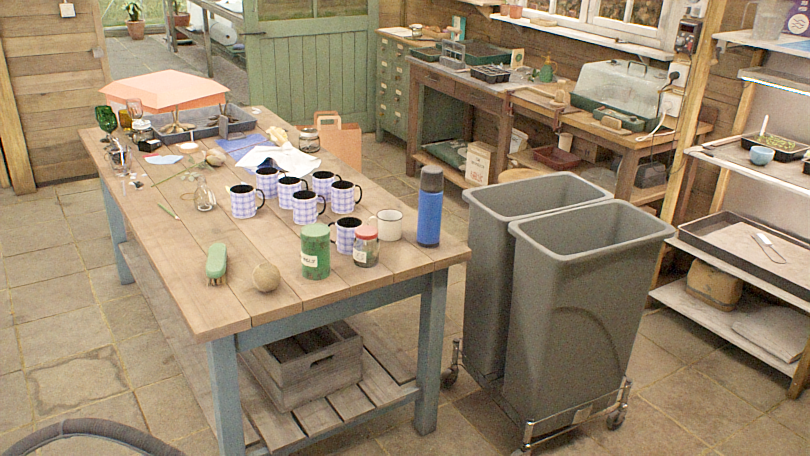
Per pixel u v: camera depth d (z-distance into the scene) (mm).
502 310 2335
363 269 1957
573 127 3262
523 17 4163
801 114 2847
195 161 2683
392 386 2321
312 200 2176
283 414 2177
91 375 2670
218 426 1913
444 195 4419
